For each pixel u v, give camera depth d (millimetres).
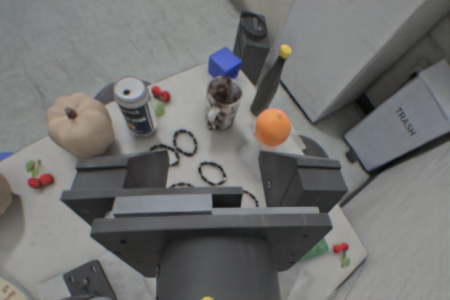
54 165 392
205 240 80
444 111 910
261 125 352
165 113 463
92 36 1138
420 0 625
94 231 71
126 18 1206
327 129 1503
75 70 1094
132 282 396
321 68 1114
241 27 1063
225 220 78
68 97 324
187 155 463
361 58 918
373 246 624
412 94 982
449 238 414
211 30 1355
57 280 361
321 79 1159
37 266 367
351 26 859
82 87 1096
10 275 352
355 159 1488
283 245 99
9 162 369
